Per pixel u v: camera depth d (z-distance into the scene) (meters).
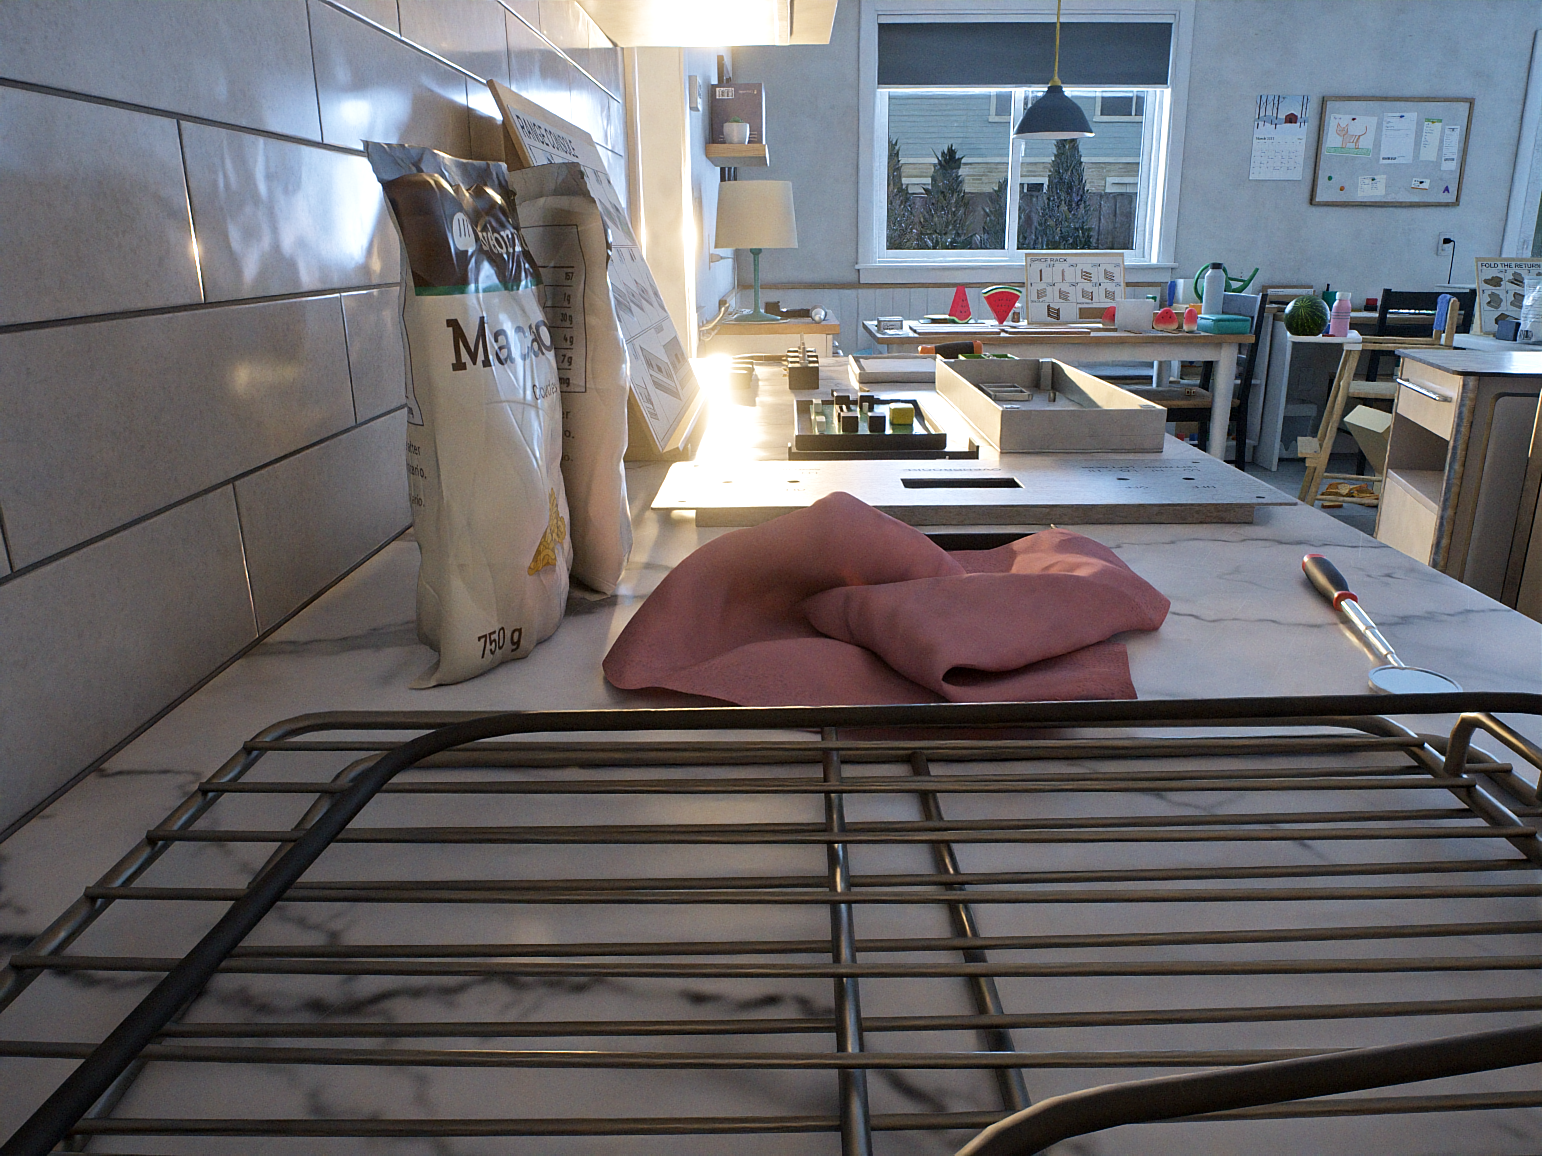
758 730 0.424
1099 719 0.328
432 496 0.461
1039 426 0.965
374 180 0.671
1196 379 5.403
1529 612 1.762
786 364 1.547
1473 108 5.271
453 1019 0.266
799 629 0.530
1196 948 0.290
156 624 0.435
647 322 1.109
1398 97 5.259
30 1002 0.271
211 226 0.478
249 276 0.512
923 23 5.205
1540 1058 0.186
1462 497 2.047
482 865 0.333
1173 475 0.807
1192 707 0.327
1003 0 5.141
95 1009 0.268
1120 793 0.372
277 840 0.313
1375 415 4.583
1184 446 1.000
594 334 0.552
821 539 0.509
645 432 0.908
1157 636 0.520
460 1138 0.230
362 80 0.650
